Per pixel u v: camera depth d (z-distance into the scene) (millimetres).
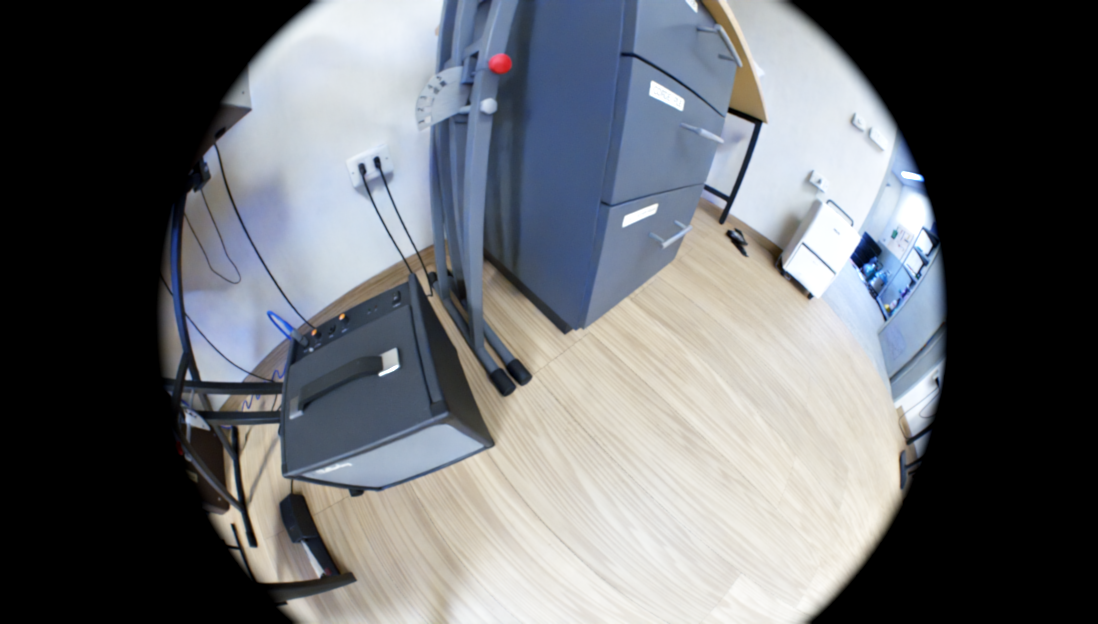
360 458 185
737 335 604
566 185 303
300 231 354
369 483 260
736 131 801
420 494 329
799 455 329
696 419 446
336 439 163
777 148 653
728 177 1040
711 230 1075
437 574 222
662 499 340
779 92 397
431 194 404
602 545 289
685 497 336
